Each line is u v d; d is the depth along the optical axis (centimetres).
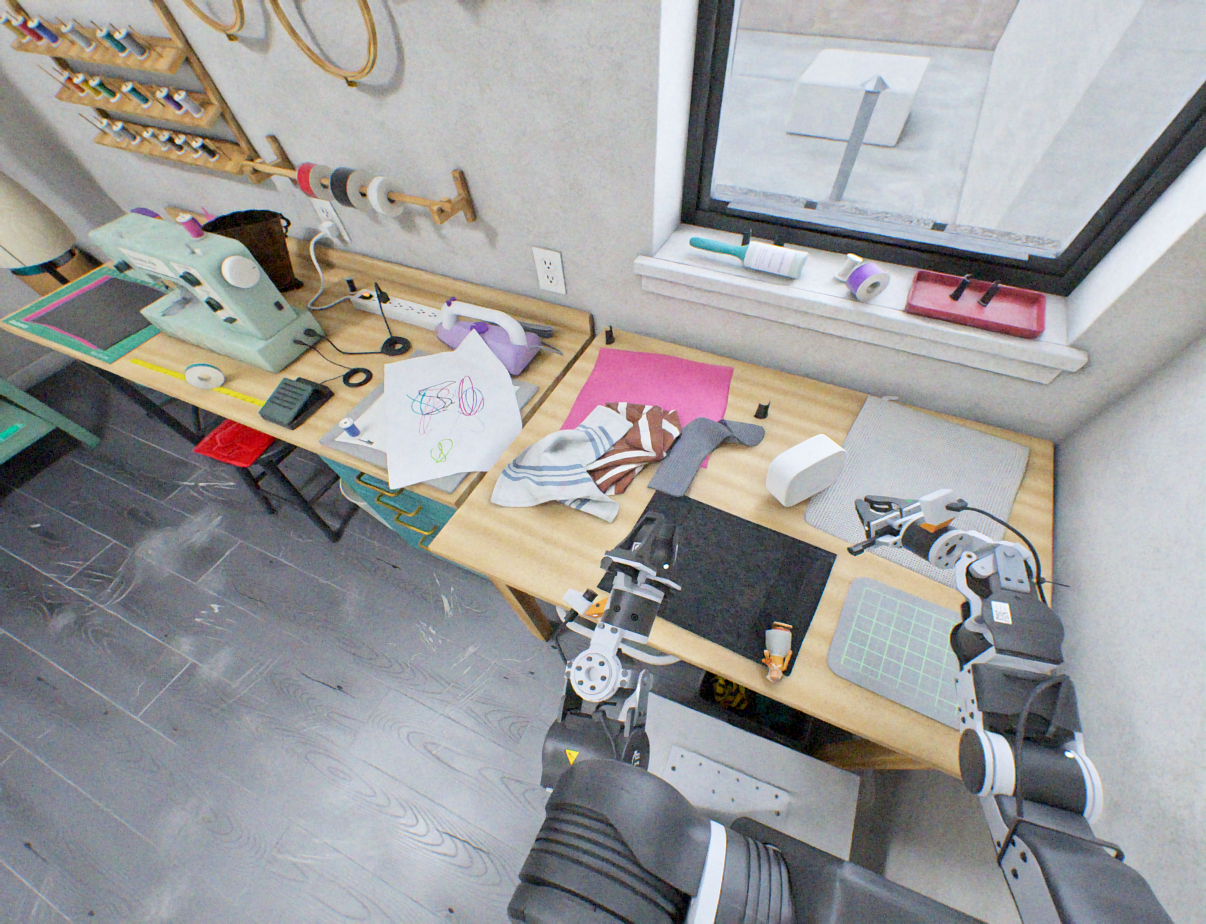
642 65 73.7
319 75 97.4
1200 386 69.1
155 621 160.1
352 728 140.0
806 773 91.5
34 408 183.5
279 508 184.0
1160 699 56.3
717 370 108.2
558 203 99.0
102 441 206.0
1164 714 55.1
